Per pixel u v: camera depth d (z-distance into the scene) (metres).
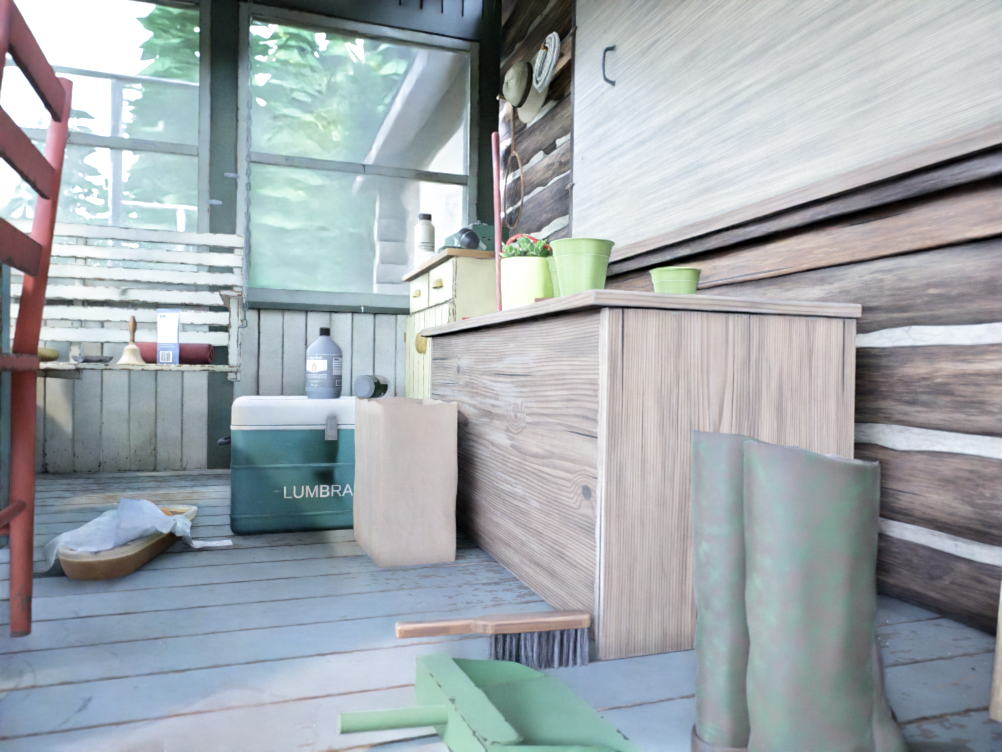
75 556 1.377
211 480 2.693
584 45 2.428
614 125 2.213
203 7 2.959
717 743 0.760
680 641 1.110
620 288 2.304
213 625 1.186
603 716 0.893
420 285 2.977
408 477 1.563
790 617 0.621
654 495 1.092
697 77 1.793
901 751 0.659
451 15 3.297
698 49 1.790
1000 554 1.151
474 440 1.709
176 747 0.806
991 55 1.071
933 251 1.254
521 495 1.398
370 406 1.631
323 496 1.876
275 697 0.931
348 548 1.706
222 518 2.023
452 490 1.601
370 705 0.912
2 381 1.645
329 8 3.120
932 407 1.228
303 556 1.627
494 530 1.555
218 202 2.972
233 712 0.889
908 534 1.314
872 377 1.345
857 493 0.625
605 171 2.267
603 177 2.279
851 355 1.212
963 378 1.174
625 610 1.079
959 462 1.203
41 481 2.615
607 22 2.268
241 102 3.011
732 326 1.134
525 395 1.384
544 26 2.881
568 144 2.769
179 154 2.942
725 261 1.784
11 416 1.119
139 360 2.300
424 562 1.579
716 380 1.126
